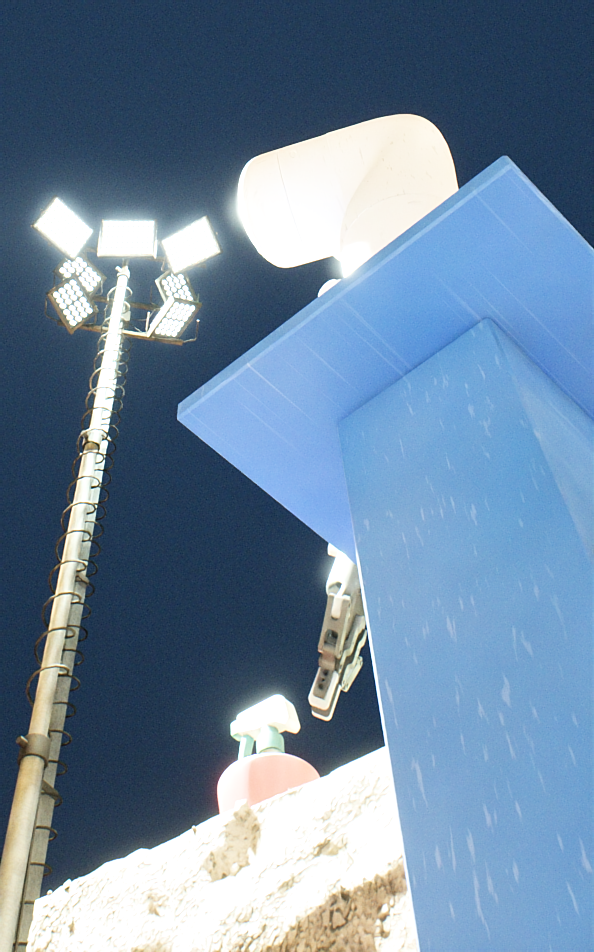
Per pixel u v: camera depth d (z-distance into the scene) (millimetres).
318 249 711
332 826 738
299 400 471
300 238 702
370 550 397
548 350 458
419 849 292
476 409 410
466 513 373
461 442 403
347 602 1026
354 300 447
